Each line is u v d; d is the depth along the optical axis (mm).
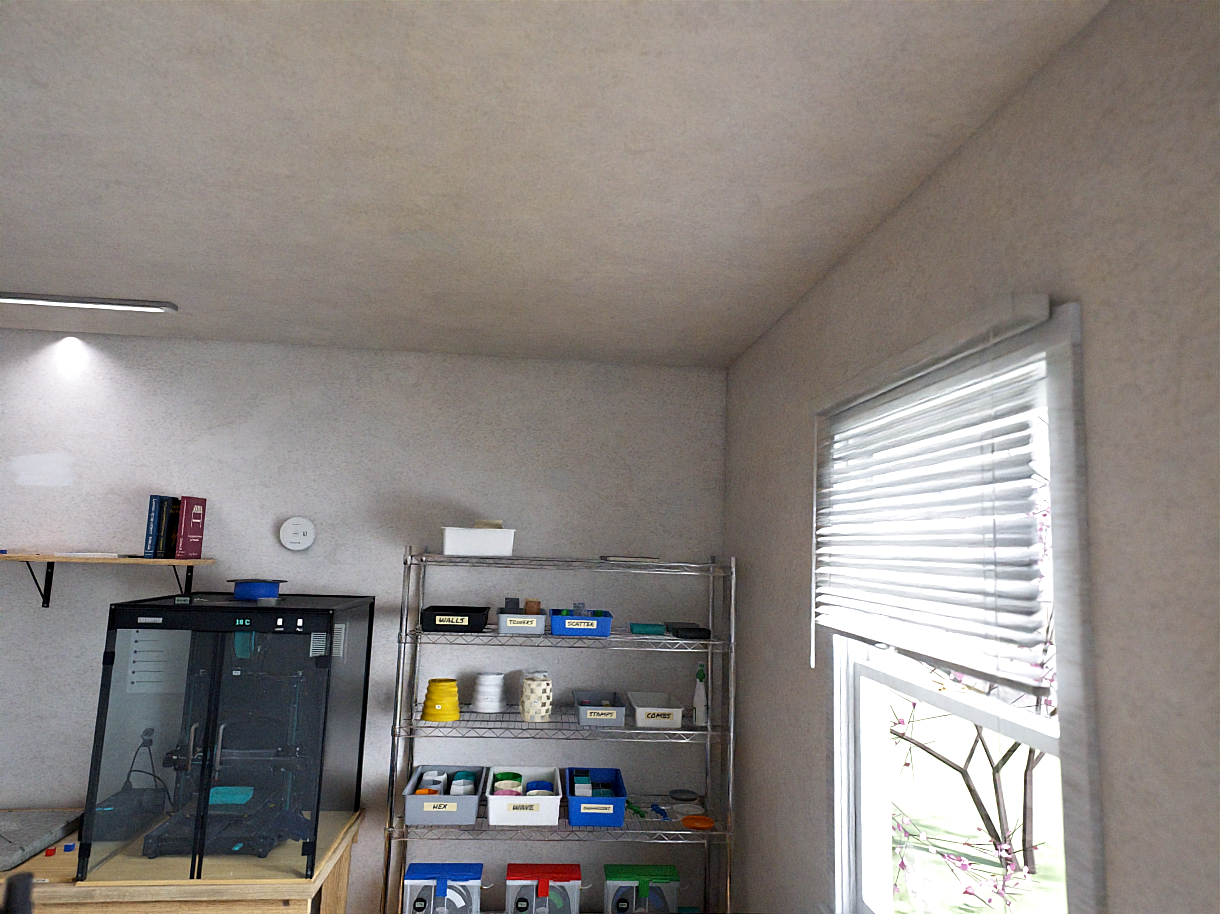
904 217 1759
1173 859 969
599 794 3048
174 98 1481
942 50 1258
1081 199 1180
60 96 1496
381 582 3227
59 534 3162
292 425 3272
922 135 1505
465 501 3287
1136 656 1034
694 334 2931
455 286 2482
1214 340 937
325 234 2101
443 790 3027
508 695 3213
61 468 3189
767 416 2775
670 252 2131
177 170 1771
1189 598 956
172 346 3272
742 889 2850
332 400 3295
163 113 1535
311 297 2658
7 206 2018
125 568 3165
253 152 1671
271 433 3262
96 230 2148
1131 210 1079
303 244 2179
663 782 3218
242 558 3200
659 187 1753
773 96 1393
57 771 3068
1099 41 1161
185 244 2220
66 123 1593
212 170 1762
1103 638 1093
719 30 1224
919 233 1686
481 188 1791
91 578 3152
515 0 1174
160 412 3241
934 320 1602
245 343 3294
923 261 1663
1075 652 1123
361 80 1393
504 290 2503
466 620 2859
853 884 1943
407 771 3123
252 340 3272
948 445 1409
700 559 3329
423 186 1793
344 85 1411
